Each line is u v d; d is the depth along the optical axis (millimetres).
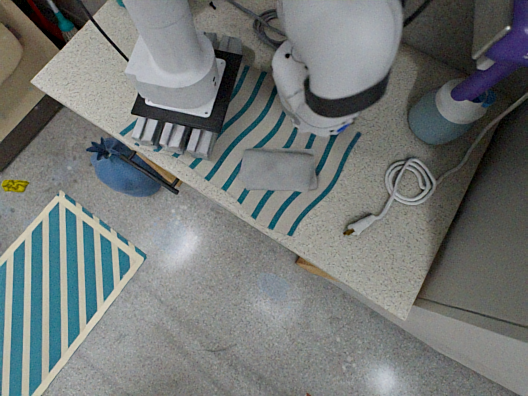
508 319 347
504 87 583
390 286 495
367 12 190
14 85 1256
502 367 564
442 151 557
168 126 515
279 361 1252
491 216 475
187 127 528
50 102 1451
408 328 1042
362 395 1225
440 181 534
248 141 556
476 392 1233
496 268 405
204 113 510
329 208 527
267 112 572
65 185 1433
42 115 1452
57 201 1407
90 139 1494
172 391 1220
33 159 1465
